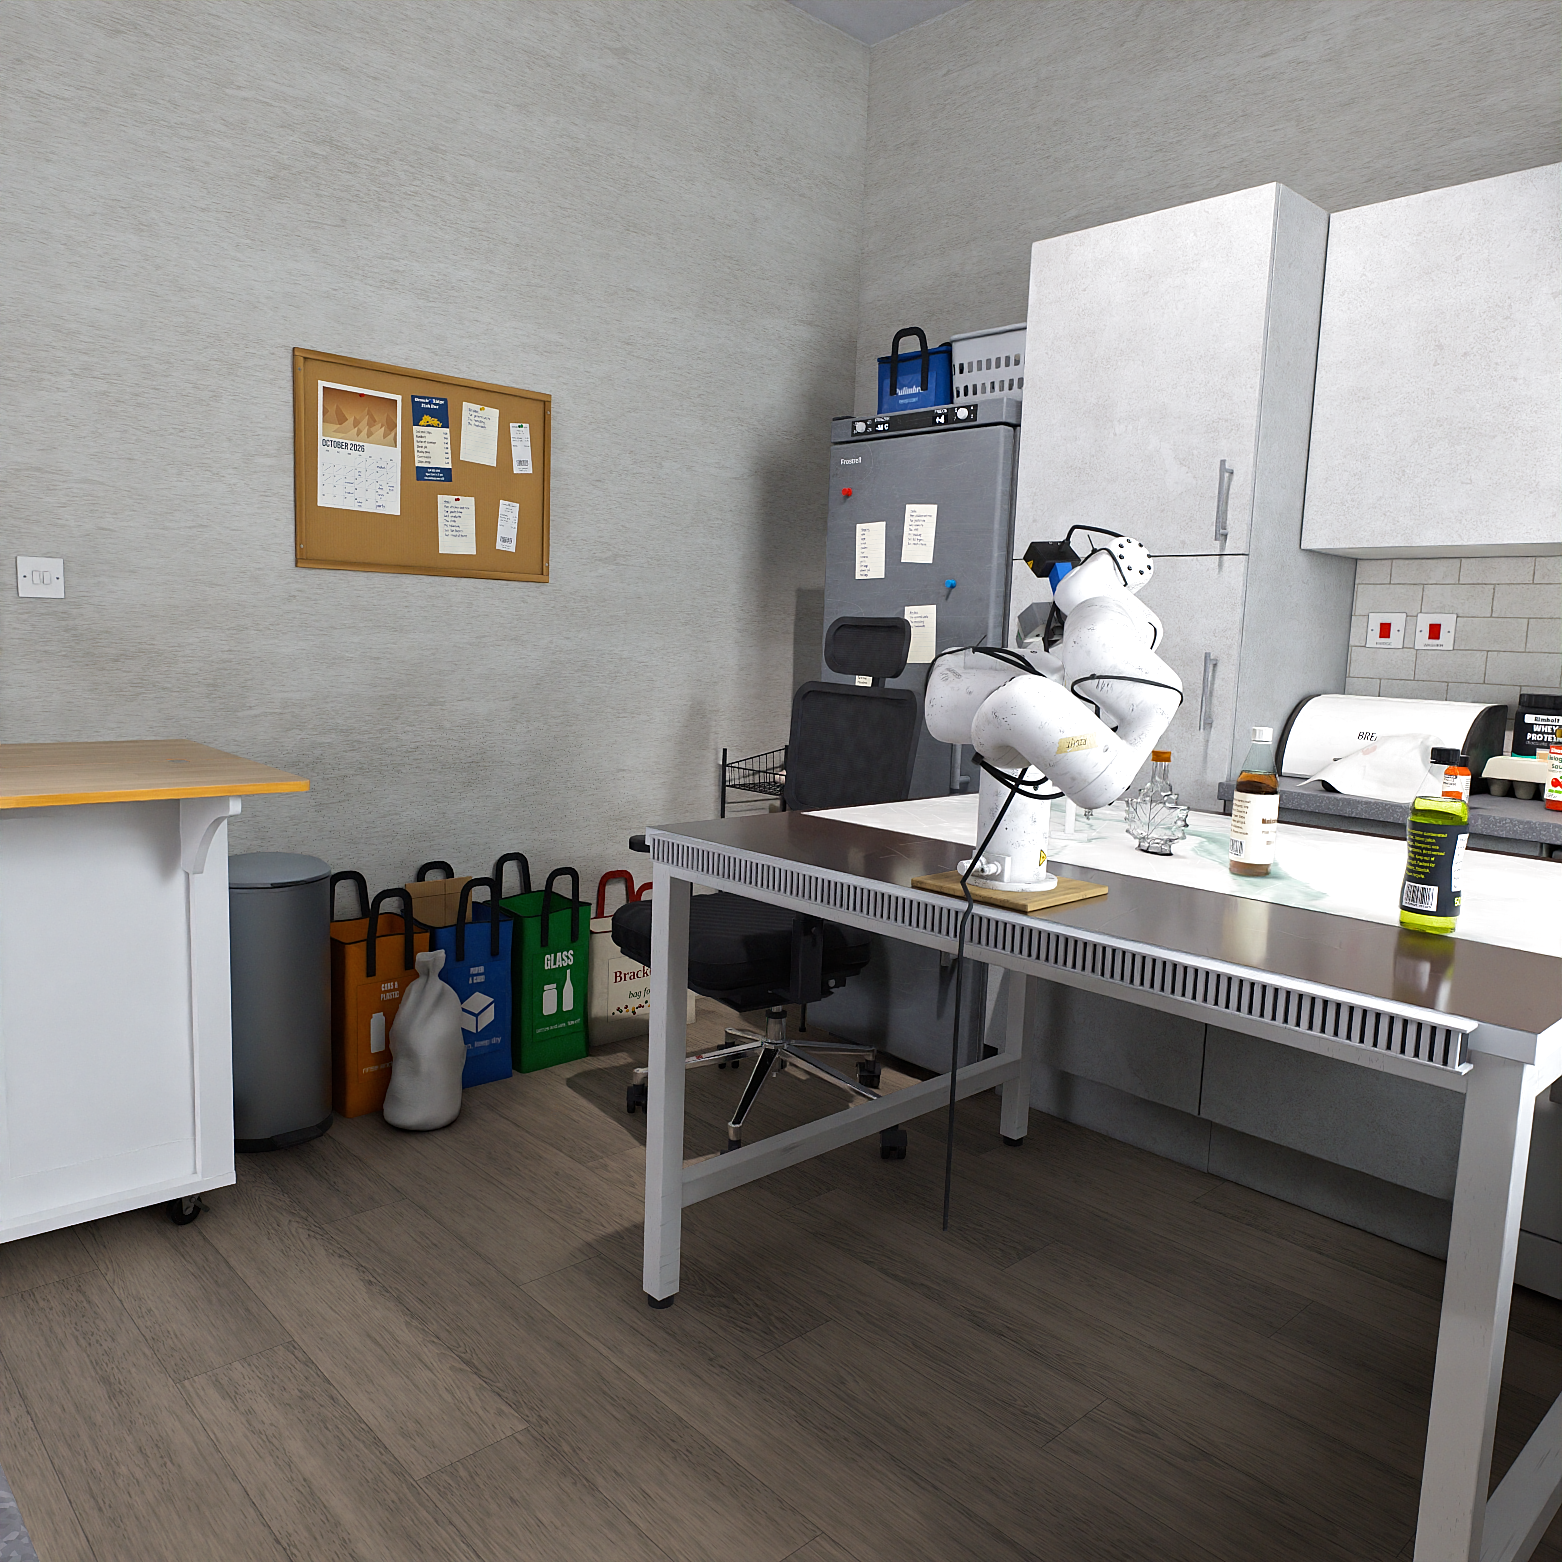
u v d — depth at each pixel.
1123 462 2.728
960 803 2.459
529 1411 1.833
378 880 3.129
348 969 2.836
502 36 3.091
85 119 2.494
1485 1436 1.163
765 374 3.820
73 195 2.495
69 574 2.570
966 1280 2.253
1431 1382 1.990
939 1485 1.706
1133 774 1.285
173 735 2.749
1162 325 2.639
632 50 3.355
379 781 3.099
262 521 2.827
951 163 3.746
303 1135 2.671
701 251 3.595
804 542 4.020
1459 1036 1.110
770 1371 1.954
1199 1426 1.856
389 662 3.080
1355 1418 1.889
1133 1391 1.937
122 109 2.537
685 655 3.732
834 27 3.847
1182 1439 1.824
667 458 3.599
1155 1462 1.770
